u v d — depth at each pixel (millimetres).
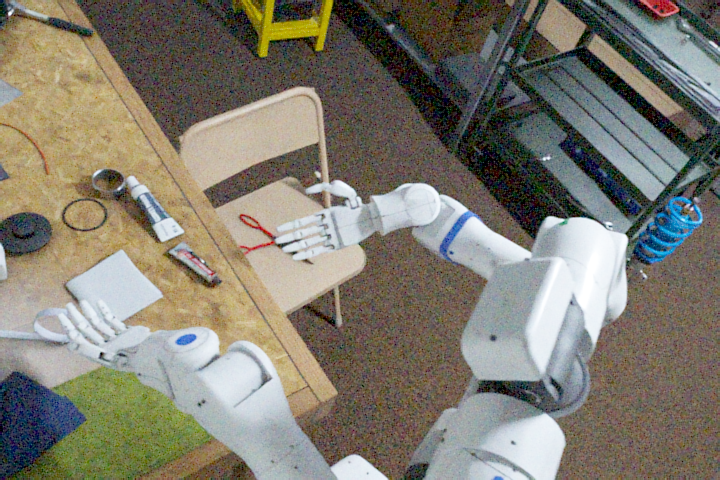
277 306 1219
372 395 2159
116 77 1480
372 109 3004
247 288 1228
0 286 1123
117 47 2876
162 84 2802
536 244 834
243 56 3026
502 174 2936
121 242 1227
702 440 2334
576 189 2678
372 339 2285
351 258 1910
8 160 1281
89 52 1508
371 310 2355
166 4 3126
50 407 1011
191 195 1329
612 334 2531
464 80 2847
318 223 1235
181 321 1158
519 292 616
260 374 836
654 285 2735
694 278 2811
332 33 3278
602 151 2368
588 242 761
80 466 977
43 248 1184
